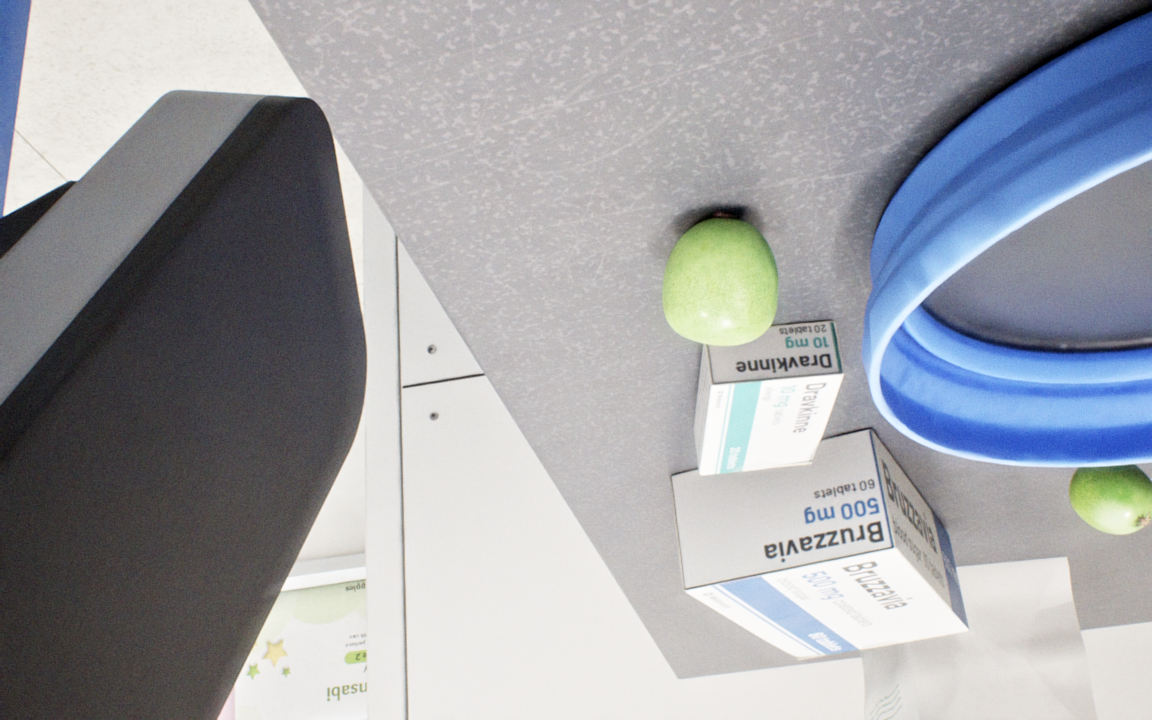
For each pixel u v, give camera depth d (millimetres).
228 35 1580
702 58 244
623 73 246
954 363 348
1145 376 367
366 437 1054
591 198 284
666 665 931
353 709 2179
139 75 1633
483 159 268
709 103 257
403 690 961
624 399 383
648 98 254
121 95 1665
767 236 305
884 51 246
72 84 1638
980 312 344
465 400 1051
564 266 310
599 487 449
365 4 223
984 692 565
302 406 67
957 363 348
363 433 2349
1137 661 872
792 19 236
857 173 284
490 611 973
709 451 381
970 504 500
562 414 389
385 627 983
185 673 57
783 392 346
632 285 321
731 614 457
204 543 57
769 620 468
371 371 1079
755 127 265
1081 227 303
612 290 322
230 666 61
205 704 59
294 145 63
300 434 67
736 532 425
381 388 1071
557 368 360
